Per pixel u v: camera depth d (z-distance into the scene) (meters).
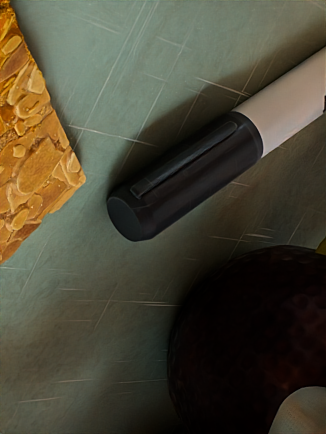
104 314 0.340
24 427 0.345
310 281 0.341
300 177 0.384
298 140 0.366
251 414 0.331
